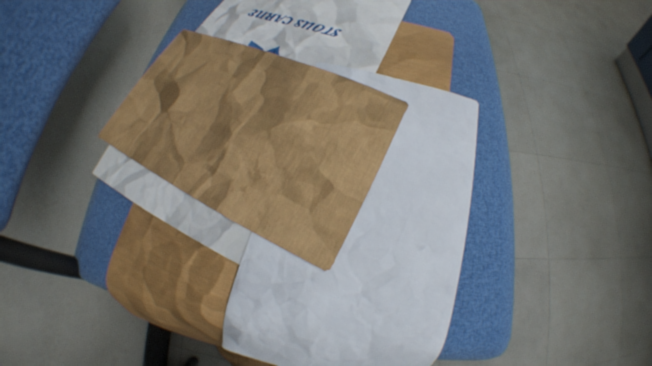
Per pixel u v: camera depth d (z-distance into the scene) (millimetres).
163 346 581
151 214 232
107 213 235
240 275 209
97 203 239
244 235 222
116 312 441
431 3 315
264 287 206
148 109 271
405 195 228
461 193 228
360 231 220
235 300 203
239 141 250
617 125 778
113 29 379
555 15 983
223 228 225
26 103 146
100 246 224
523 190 713
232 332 202
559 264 635
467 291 202
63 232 330
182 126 259
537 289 618
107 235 227
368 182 232
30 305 258
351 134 247
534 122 787
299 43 291
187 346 607
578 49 909
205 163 244
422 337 191
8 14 113
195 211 230
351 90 262
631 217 659
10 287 229
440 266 208
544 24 956
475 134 247
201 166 243
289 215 224
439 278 205
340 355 196
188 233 224
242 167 241
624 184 699
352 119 252
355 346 193
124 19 398
